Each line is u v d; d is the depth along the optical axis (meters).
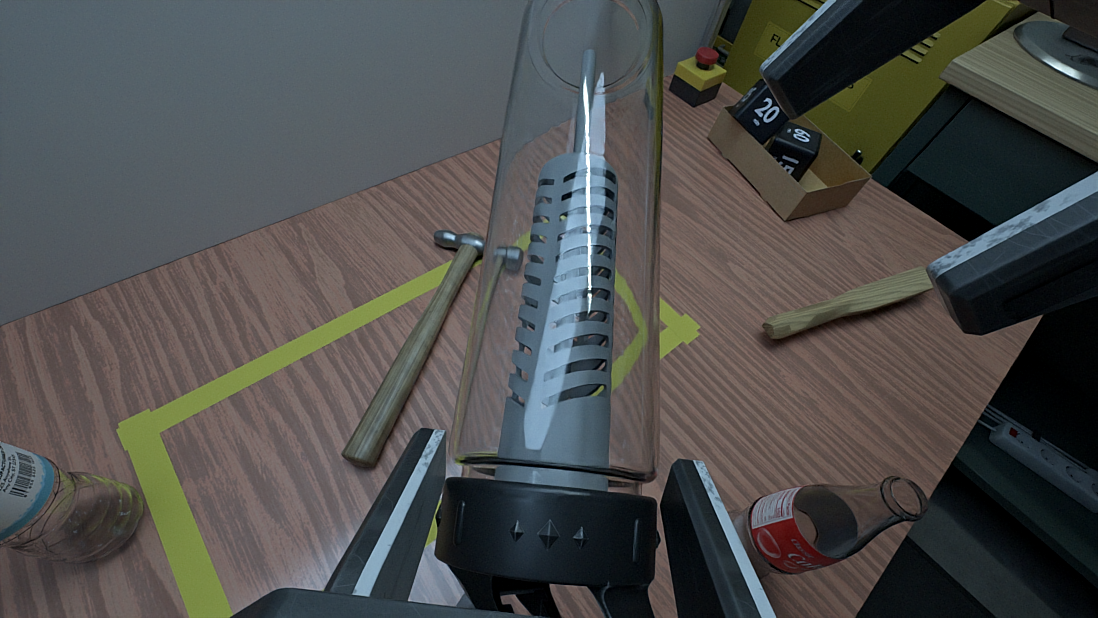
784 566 0.343
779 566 0.347
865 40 0.130
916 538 1.200
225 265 0.536
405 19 0.508
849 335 0.600
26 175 0.395
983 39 0.873
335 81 0.506
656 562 0.419
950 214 1.351
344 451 0.417
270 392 0.460
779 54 0.137
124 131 0.417
